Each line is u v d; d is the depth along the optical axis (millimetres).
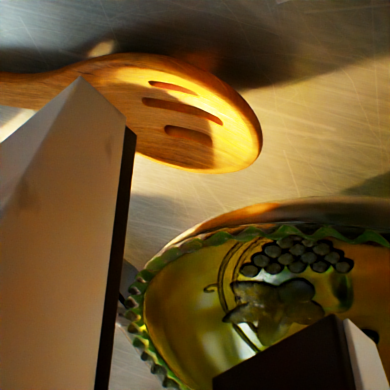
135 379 593
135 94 306
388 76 260
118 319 474
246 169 331
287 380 74
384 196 310
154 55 278
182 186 360
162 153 319
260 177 331
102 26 295
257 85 288
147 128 317
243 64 282
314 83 276
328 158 305
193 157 312
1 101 335
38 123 56
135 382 598
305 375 73
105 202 52
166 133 314
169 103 308
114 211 52
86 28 299
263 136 309
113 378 610
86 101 58
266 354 79
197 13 271
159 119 311
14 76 324
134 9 281
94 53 309
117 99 312
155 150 320
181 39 284
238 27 269
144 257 430
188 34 281
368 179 306
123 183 56
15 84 322
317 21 253
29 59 328
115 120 60
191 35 280
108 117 59
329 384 70
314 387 71
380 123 279
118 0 280
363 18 245
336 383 70
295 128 298
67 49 313
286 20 258
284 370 75
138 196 381
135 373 582
